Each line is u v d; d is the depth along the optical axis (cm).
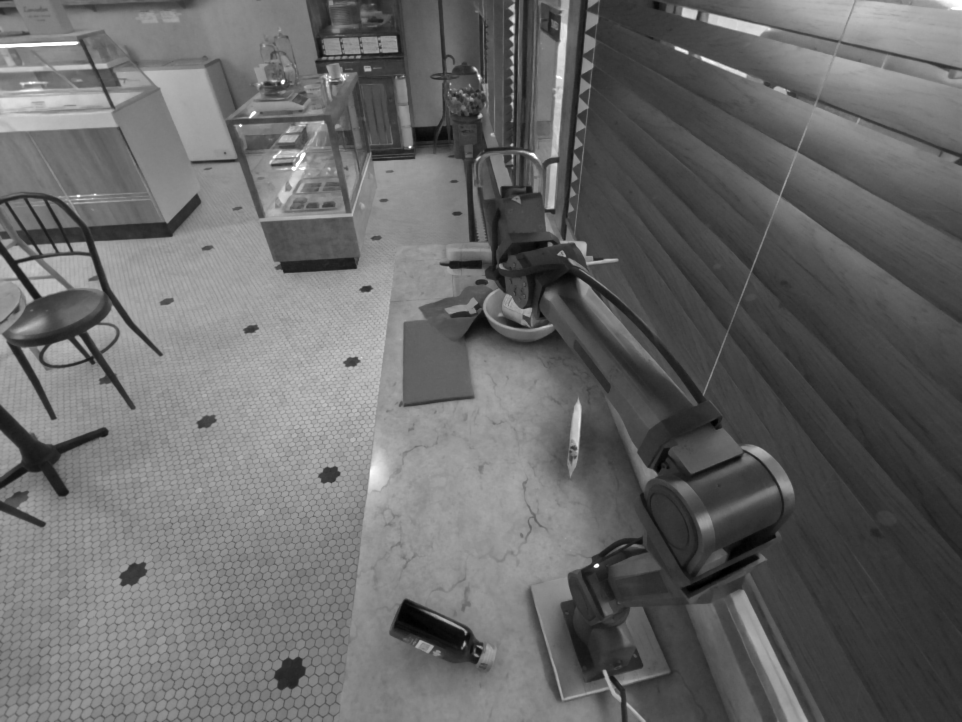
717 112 65.5
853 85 41.7
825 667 47.4
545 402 100.5
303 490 191.6
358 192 323.6
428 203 406.3
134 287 313.7
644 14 84.5
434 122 528.0
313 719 134.2
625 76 91.4
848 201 43.7
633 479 85.5
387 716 59.9
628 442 88.1
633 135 90.8
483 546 76.6
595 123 113.3
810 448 50.2
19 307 164.7
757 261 55.1
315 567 167.4
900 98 37.7
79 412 227.8
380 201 412.0
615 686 60.2
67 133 316.9
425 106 517.0
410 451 91.5
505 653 64.9
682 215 73.9
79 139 319.8
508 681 62.4
